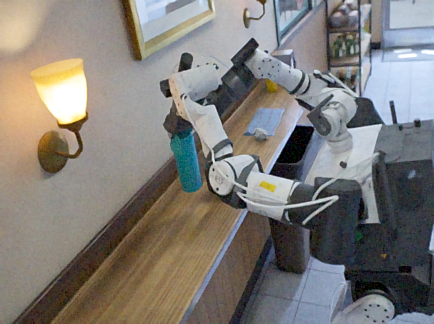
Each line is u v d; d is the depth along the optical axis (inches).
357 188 32.82
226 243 51.71
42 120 40.62
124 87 52.16
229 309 87.50
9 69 36.91
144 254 51.74
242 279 93.80
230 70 51.18
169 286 46.12
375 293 43.59
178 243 52.54
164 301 44.27
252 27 92.31
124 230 53.47
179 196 62.30
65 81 35.42
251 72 51.00
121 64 51.39
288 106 85.69
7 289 37.68
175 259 49.95
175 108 45.53
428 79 198.31
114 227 50.74
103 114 48.80
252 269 99.71
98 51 47.49
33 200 40.04
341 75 183.76
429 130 37.70
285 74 53.20
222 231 53.18
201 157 70.18
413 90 189.79
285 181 36.92
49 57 41.03
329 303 93.29
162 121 60.57
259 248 103.80
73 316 44.17
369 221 36.70
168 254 50.98
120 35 50.93
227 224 54.29
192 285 45.67
